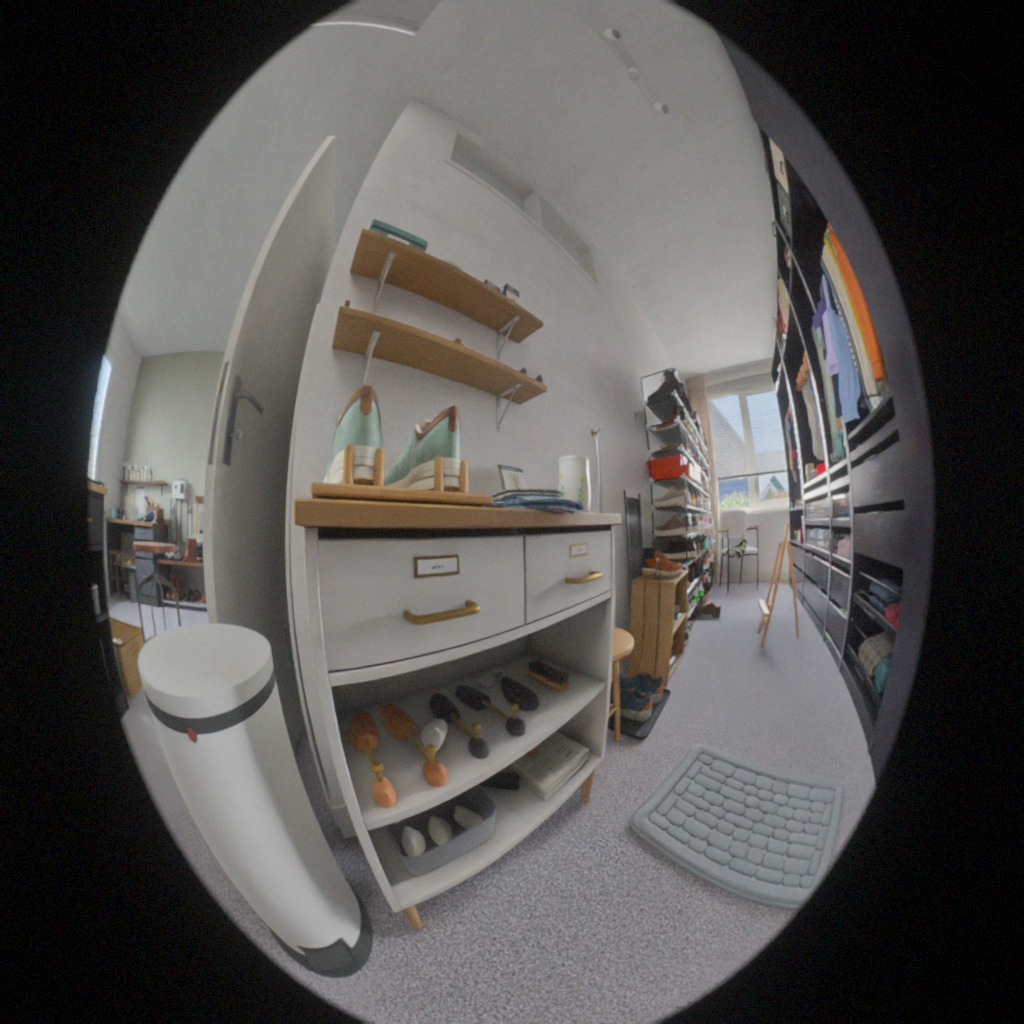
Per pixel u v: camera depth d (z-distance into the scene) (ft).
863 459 1.443
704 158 2.364
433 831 1.326
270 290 1.661
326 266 3.293
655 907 0.779
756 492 9.261
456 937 0.772
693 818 1.458
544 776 1.921
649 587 4.521
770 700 2.430
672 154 2.686
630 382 6.082
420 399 2.424
